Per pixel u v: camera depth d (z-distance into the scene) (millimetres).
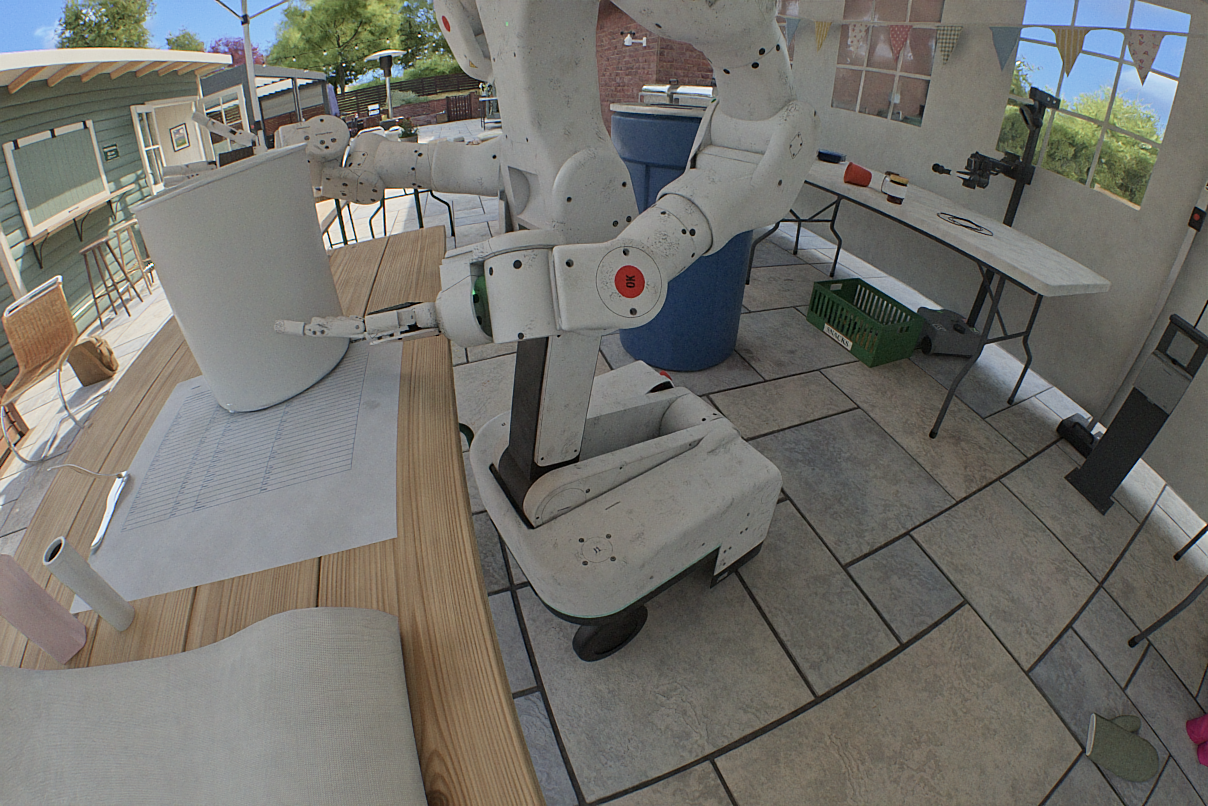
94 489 309
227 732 175
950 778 769
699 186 449
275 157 332
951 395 1553
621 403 1056
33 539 229
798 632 1072
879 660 1015
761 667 1001
